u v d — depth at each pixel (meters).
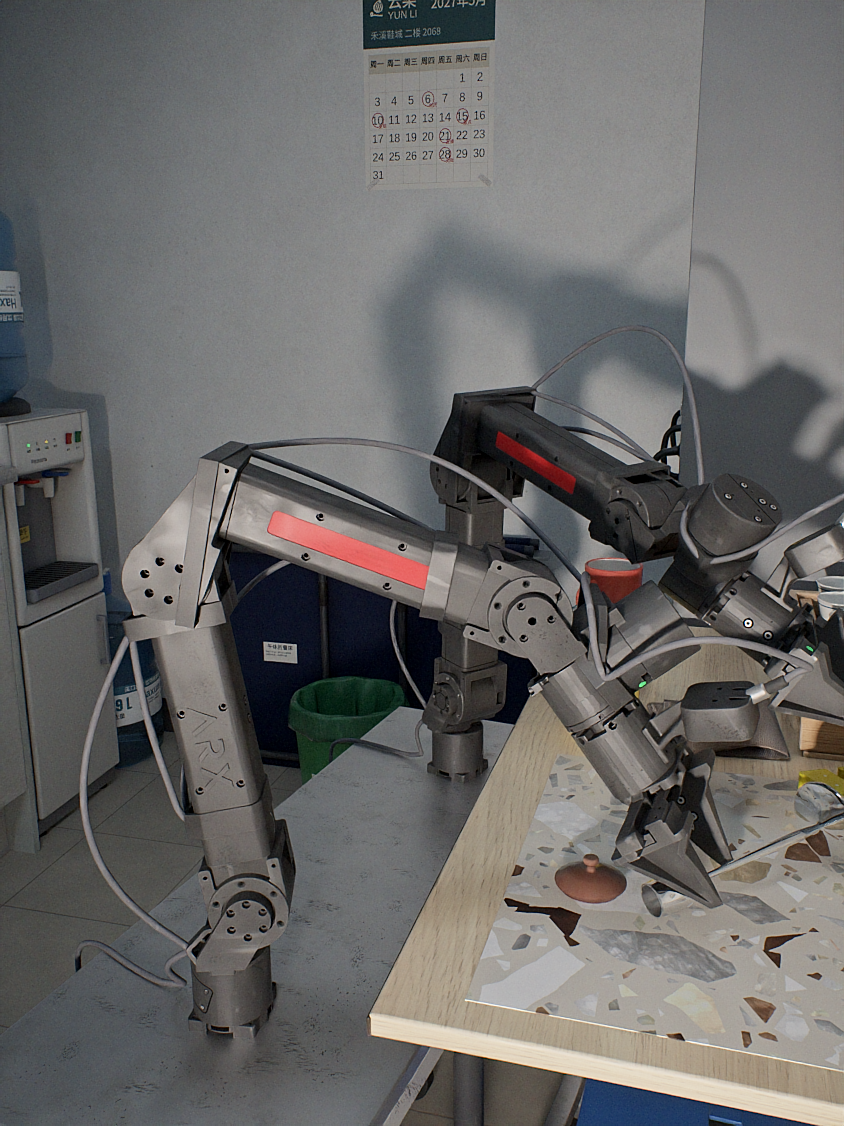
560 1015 0.655
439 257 2.376
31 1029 0.806
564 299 2.320
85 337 2.677
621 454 2.366
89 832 0.721
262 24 2.365
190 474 2.686
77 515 2.411
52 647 2.286
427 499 2.522
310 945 0.902
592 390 2.350
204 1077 0.753
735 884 0.799
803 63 1.287
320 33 2.333
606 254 2.273
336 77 2.346
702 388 1.408
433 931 0.743
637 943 0.727
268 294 2.511
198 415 2.640
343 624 2.527
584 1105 0.943
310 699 2.366
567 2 2.179
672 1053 0.623
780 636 0.831
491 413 1.044
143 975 0.860
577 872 0.791
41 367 2.734
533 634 0.717
